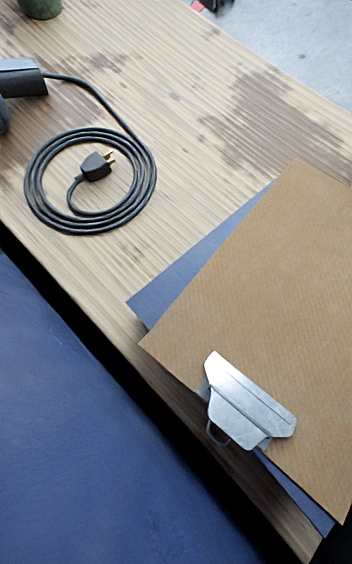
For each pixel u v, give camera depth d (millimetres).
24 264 447
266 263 263
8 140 391
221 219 351
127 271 326
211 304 249
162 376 286
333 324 243
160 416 384
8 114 379
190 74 439
